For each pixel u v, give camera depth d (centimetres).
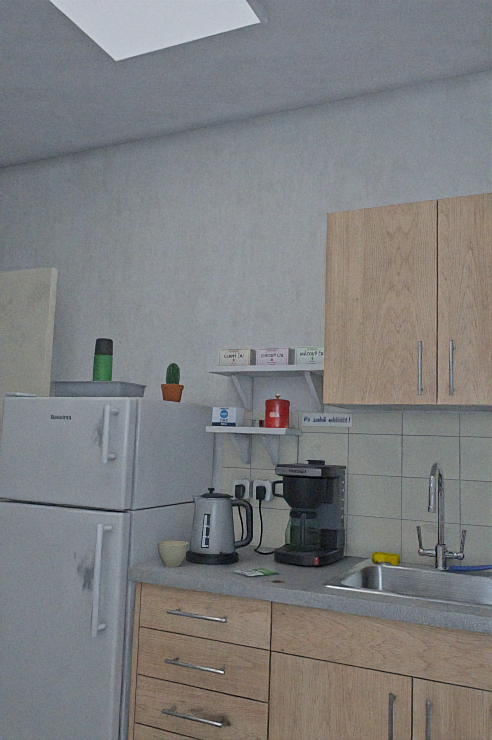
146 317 284.0
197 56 230.6
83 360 296.1
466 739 157.7
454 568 211.0
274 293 258.8
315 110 260.6
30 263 317.3
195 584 189.4
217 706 186.2
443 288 198.8
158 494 220.3
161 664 195.5
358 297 210.1
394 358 202.7
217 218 274.4
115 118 277.6
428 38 215.9
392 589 213.3
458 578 205.4
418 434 227.9
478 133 231.8
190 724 189.2
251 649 183.9
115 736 196.3
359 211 213.4
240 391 248.7
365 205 246.8
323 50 224.5
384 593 175.1
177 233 282.2
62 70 242.4
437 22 207.6
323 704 173.4
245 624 185.6
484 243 195.2
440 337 197.5
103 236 299.7
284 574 196.8
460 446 221.4
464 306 195.5
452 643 161.6
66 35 221.0
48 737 203.2
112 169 302.1
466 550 216.7
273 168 265.7
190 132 285.6
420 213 204.6
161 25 207.1
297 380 250.2
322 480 215.8
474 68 232.1
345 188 251.1
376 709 167.5
